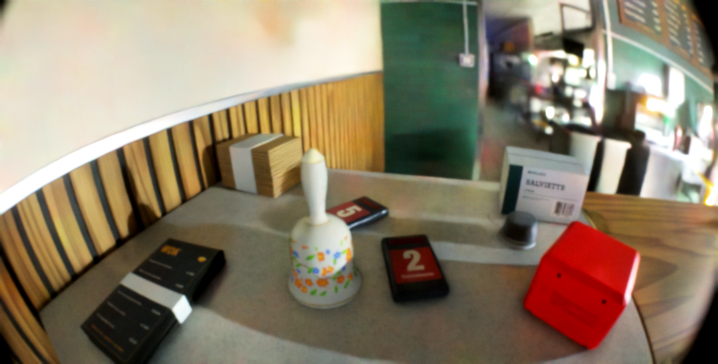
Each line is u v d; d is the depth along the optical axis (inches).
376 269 13.11
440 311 10.25
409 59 78.55
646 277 7.88
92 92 11.42
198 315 9.95
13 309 4.07
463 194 19.87
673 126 46.32
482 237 14.76
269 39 29.34
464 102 77.78
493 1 189.48
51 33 6.90
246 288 11.86
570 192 13.96
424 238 14.22
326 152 47.80
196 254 12.64
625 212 14.31
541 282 8.50
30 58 5.89
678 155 34.34
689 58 29.75
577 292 7.01
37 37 5.88
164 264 11.62
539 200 15.20
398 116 85.89
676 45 32.96
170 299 9.47
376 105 77.70
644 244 10.30
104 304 8.16
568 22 187.04
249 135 23.97
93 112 11.80
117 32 12.07
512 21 260.70
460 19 69.09
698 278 4.44
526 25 230.80
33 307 6.09
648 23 38.66
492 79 365.29
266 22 28.16
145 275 10.63
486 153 146.79
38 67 6.75
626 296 5.25
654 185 41.50
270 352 8.64
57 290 8.40
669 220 11.23
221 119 23.92
